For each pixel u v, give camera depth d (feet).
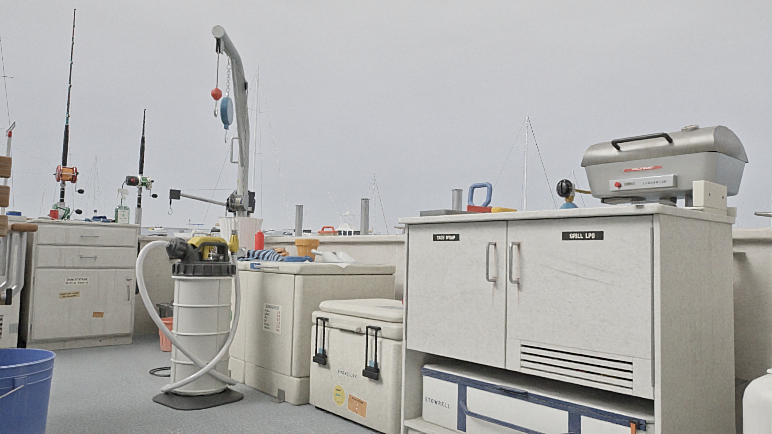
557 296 4.939
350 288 8.704
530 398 5.259
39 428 4.875
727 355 5.128
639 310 4.383
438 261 6.067
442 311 5.979
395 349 6.635
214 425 7.042
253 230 11.539
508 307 5.331
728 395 5.111
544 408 5.151
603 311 4.607
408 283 6.408
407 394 6.376
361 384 7.042
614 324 4.530
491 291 5.497
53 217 12.370
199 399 7.877
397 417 6.583
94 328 12.433
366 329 6.916
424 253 6.238
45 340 11.872
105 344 12.684
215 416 7.427
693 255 4.698
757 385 3.350
